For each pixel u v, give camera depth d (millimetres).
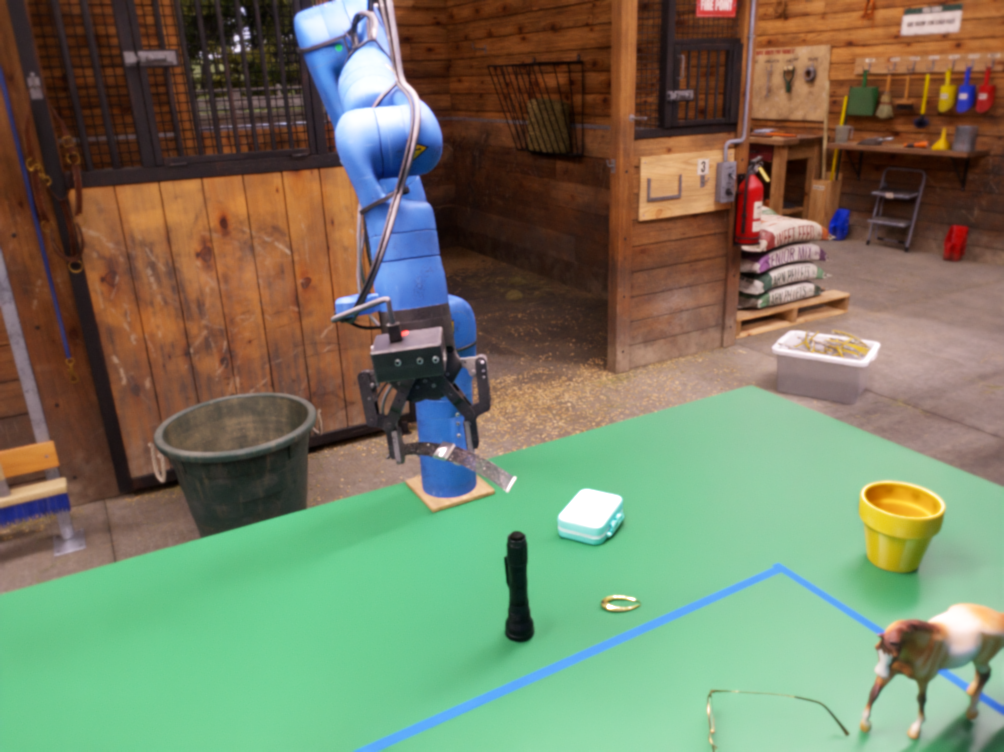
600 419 3702
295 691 907
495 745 825
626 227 3996
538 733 838
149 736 851
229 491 2603
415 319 801
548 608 1034
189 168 2868
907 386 3961
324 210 3160
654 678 909
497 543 1182
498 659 947
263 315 3165
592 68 5281
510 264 6805
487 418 3754
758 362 4352
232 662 956
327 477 3244
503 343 4798
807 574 1086
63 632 1020
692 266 4318
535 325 5127
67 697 910
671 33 3790
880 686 810
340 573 1123
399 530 1225
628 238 4023
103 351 2913
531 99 6003
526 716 861
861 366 3650
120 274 2864
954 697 867
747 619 1001
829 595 1040
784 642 959
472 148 6978
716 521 1220
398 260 797
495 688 902
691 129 4034
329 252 3219
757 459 1409
